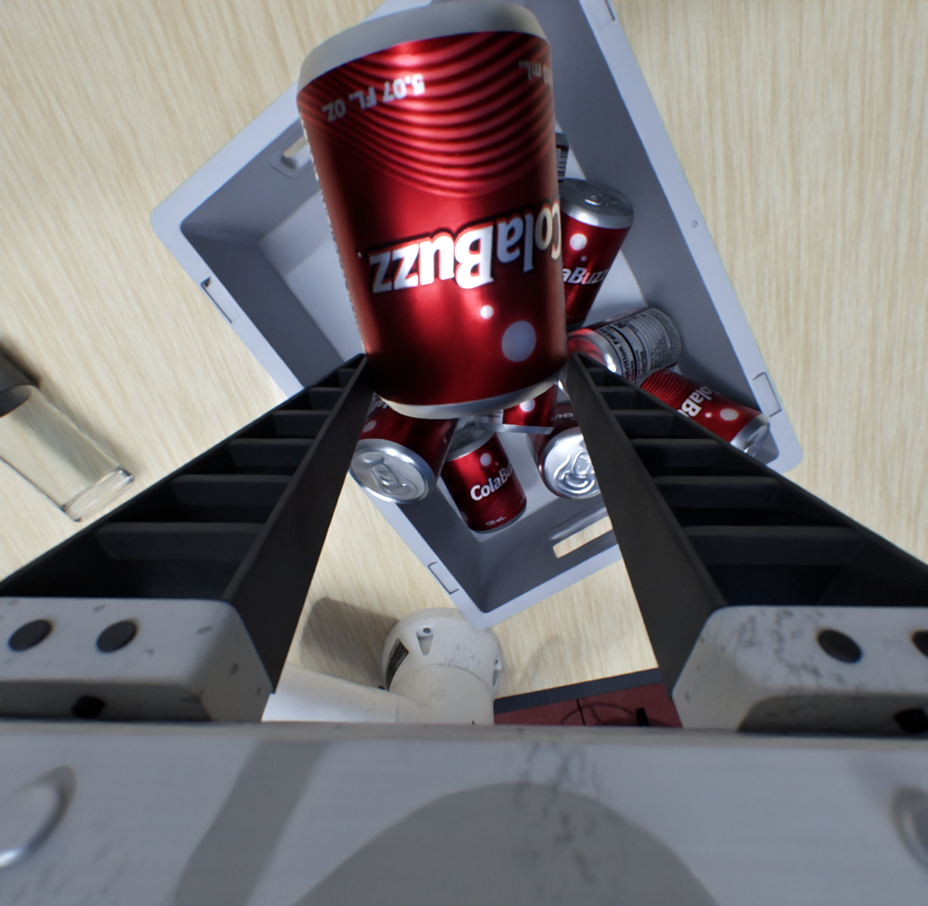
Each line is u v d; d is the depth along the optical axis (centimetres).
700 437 10.5
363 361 14.6
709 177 38.6
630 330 35.6
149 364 44.5
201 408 46.0
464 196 10.5
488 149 10.2
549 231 12.1
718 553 7.7
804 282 41.5
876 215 39.6
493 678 52.9
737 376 33.8
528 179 11.0
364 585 53.5
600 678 58.7
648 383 35.3
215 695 6.0
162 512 9.0
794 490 8.5
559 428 38.5
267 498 9.2
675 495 8.9
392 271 11.5
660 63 35.9
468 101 9.7
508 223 11.1
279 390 45.3
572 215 31.1
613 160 32.2
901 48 35.5
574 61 29.4
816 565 7.8
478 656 50.7
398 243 11.1
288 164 31.8
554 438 37.7
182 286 42.0
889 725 5.5
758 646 5.7
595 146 33.5
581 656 57.1
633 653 56.8
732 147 37.9
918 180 38.6
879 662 5.5
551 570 39.8
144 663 5.6
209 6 34.8
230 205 31.5
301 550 9.0
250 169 29.0
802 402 45.4
